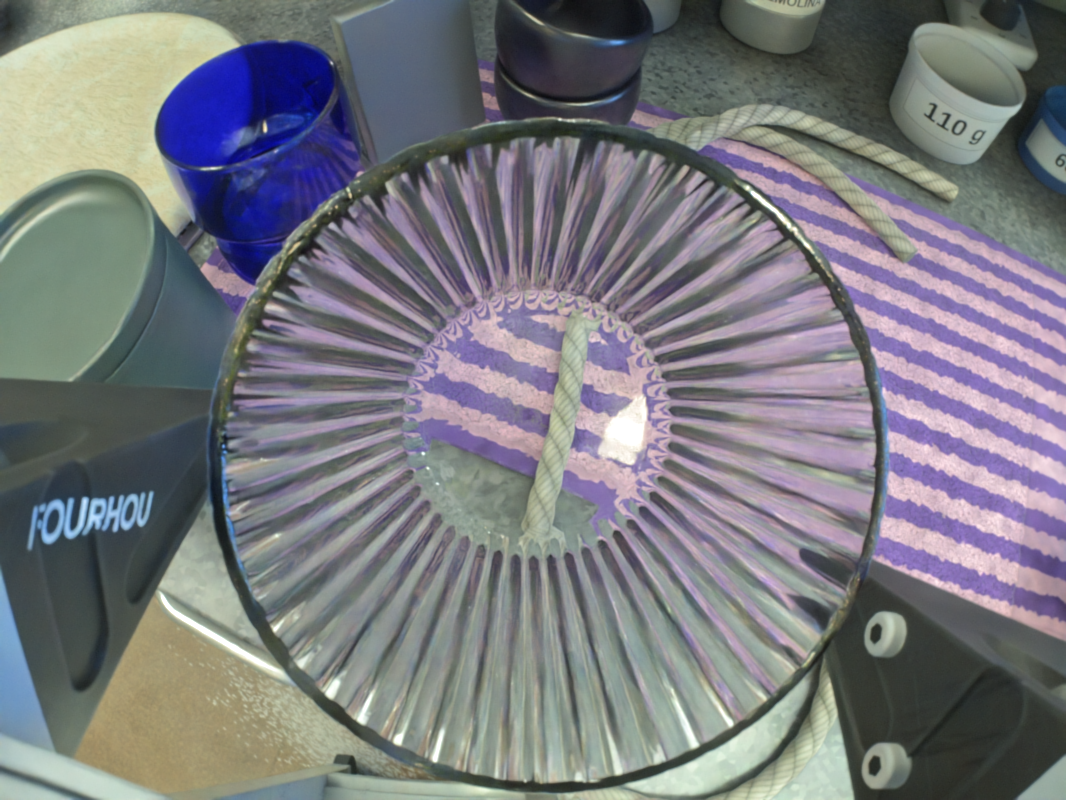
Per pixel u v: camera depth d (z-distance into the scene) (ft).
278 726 3.378
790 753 0.795
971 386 1.049
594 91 1.021
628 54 0.967
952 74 1.331
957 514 0.953
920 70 1.184
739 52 1.422
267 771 3.263
